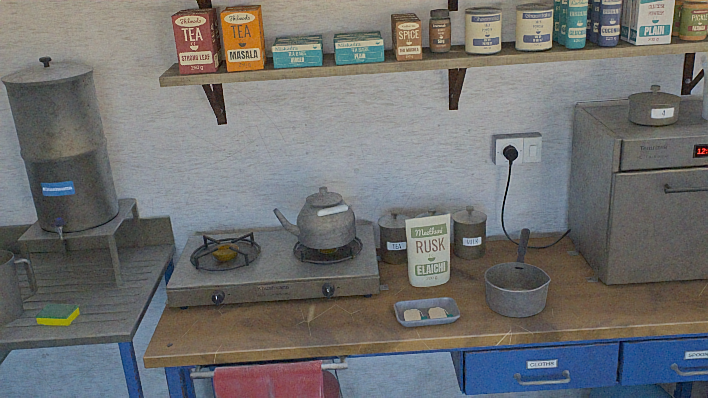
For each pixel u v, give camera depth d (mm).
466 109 2217
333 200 2040
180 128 2214
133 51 2123
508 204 2339
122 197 2293
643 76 2194
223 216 2327
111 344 2494
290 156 2258
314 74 1943
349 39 1964
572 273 2081
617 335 1817
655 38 1951
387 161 2273
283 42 1981
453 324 1861
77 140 1971
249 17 1902
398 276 2124
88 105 1984
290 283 1974
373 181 2296
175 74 1962
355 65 1939
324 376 2266
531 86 2196
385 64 1939
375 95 2192
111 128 2208
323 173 2282
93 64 2135
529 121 2237
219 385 1783
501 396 2621
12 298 1922
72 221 2032
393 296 2015
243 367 1786
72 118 1947
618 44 1991
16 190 2275
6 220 2312
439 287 2048
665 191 1824
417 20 1931
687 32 1958
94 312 1952
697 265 1951
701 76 2116
